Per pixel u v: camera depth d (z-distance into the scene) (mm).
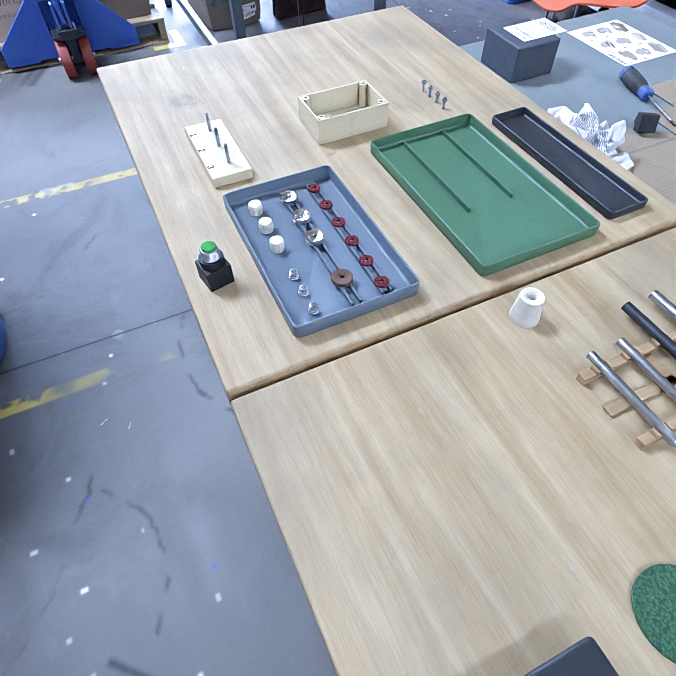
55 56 2860
